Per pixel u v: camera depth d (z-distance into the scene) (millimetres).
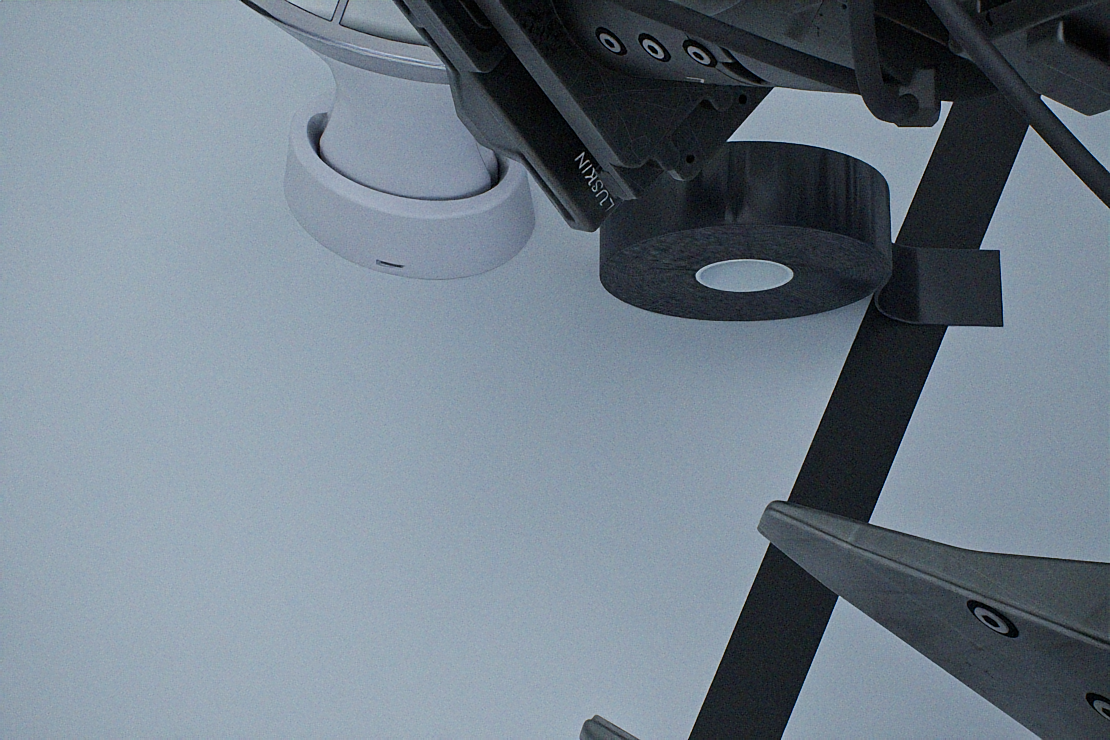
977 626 359
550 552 753
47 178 783
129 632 741
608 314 776
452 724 736
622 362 772
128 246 777
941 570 356
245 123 791
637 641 745
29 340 767
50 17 800
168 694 735
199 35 800
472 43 566
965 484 764
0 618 740
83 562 746
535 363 771
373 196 739
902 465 765
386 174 729
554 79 561
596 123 566
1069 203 793
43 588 744
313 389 765
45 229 778
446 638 744
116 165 785
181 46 798
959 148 797
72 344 767
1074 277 786
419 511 755
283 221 782
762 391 771
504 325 774
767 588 752
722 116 592
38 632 740
